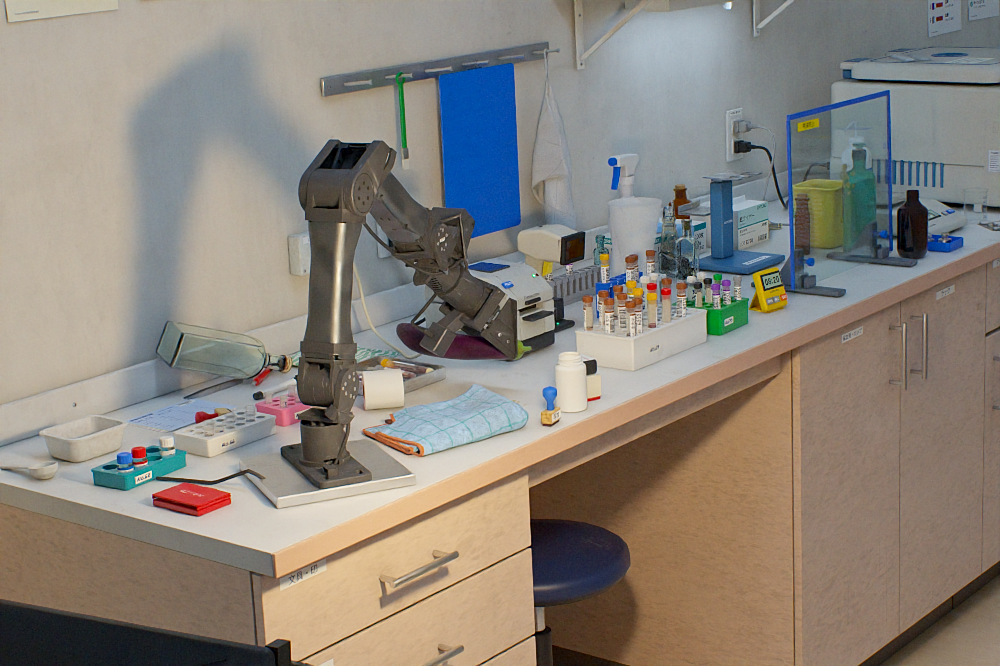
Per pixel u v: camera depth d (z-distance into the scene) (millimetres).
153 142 2977
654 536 3632
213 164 3084
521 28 3692
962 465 3957
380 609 2500
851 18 4758
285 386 3017
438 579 2592
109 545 2489
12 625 1532
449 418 2706
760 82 4438
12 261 2787
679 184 4049
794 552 3437
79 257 2886
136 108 2942
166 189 3010
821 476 3457
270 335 3204
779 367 3364
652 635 3688
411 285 3483
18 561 2629
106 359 2951
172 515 2442
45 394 2838
